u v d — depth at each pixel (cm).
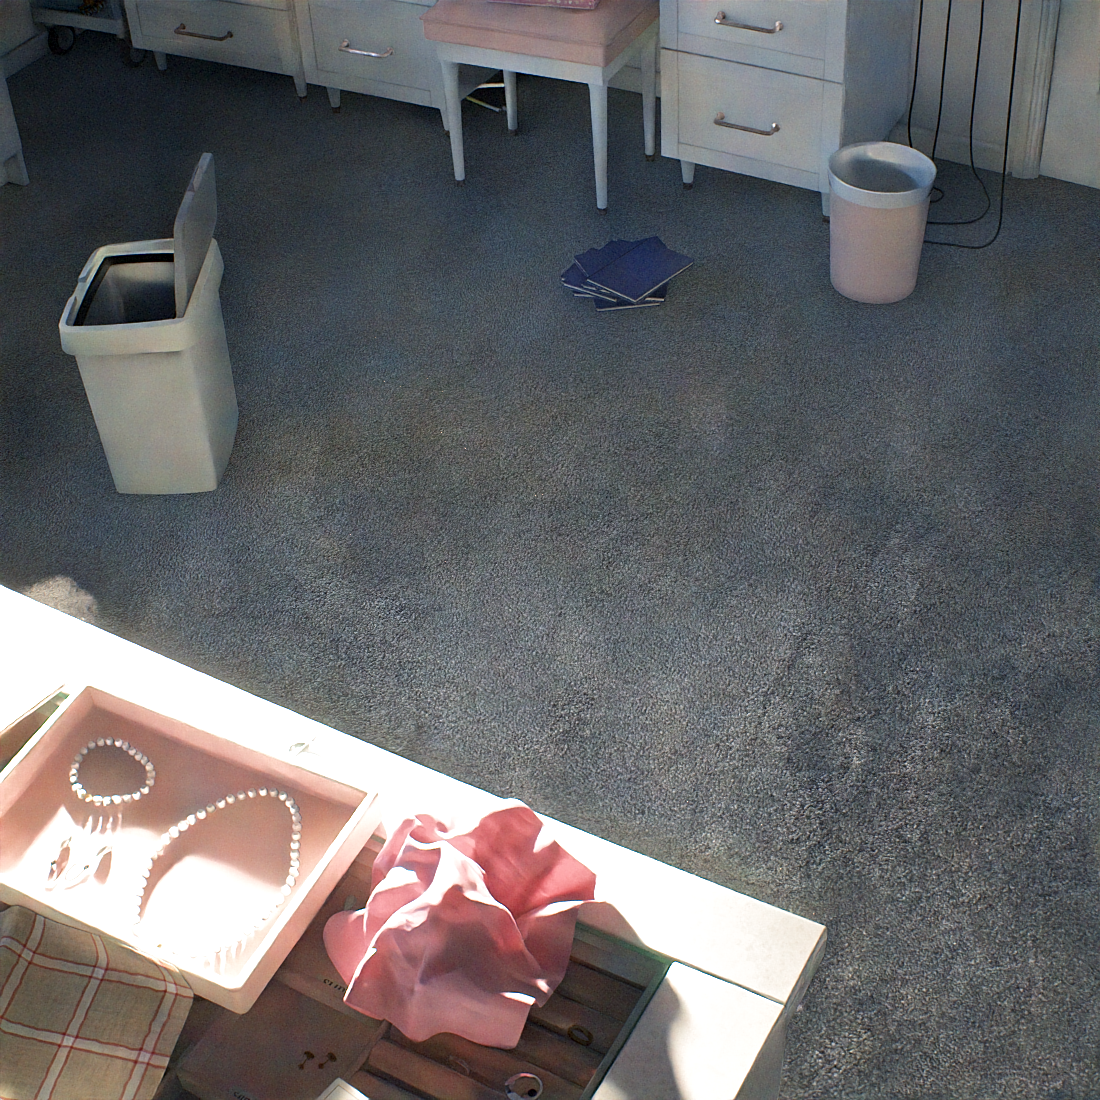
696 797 232.8
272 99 410.2
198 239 265.6
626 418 300.6
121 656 129.1
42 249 359.3
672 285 333.9
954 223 348.0
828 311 324.5
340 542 278.1
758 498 281.9
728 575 267.6
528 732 243.7
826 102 326.3
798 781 234.0
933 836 225.0
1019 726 239.5
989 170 366.6
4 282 349.5
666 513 280.0
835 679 248.9
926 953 210.3
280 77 420.2
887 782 232.9
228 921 108.5
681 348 316.7
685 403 303.3
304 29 382.6
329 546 277.5
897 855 222.9
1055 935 210.9
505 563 272.3
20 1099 98.6
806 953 105.3
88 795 116.6
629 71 399.7
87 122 407.7
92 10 423.3
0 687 125.1
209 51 405.2
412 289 337.2
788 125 334.6
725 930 107.0
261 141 392.4
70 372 321.2
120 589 271.6
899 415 297.9
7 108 367.2
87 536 282.4
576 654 255.6
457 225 356.2
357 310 332.3
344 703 249.8
